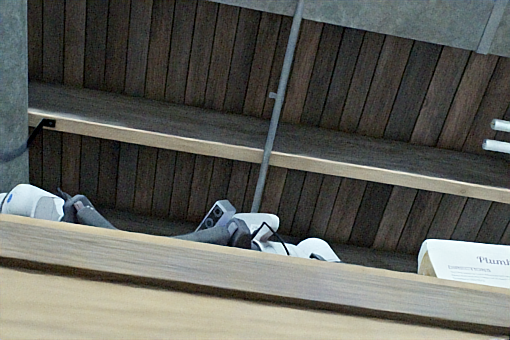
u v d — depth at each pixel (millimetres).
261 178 1577
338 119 1730
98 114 1558
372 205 1886
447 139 1766
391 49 1624
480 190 1624
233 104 1705
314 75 1662
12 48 1233
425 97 1698
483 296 452
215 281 409
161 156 1791
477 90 1687
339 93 1689
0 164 1337
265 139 1613
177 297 400
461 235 1947
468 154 1782
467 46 1412
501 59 1641
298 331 394
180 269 413
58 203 941
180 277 406
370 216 1907
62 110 1538
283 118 1729
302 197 1867
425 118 1731
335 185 1846
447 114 1728
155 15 1573
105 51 1624
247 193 1859
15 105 1304
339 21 1379
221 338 376
